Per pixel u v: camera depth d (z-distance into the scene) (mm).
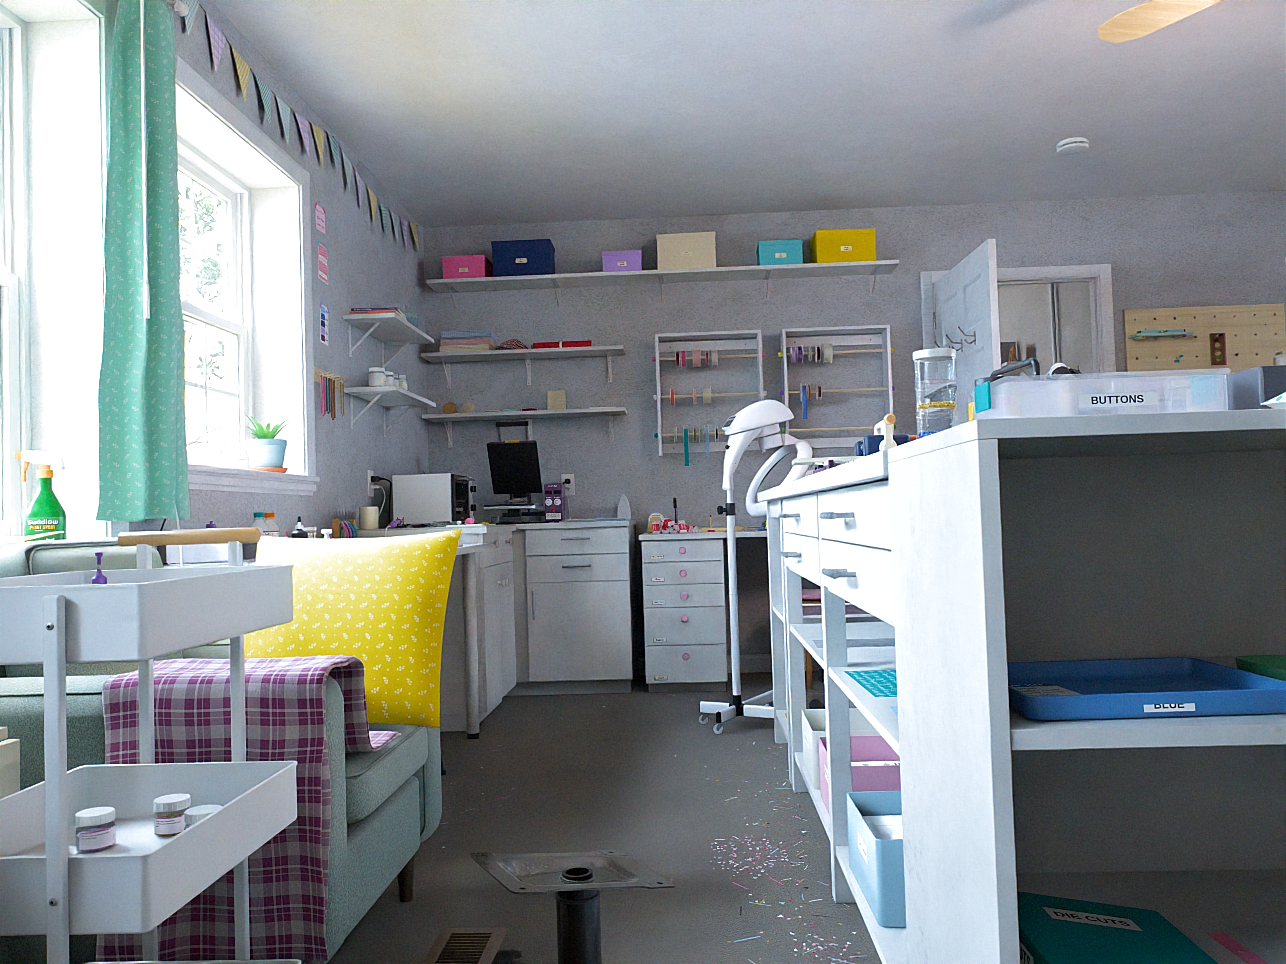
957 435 940
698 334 5225
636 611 5250
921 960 1173
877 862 1723
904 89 3859
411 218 5235
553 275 5189
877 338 5322
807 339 5338
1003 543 1258
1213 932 1055
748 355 5251
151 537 1508
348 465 4142
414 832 2110
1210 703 892
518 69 3583
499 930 2045
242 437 3613
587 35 3347
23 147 2431
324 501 3857
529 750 3658
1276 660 1080
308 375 3701
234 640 1502
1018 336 7043
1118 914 1047
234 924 1532
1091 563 1252
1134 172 4917
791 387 5348
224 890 1534
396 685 2000
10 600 1092
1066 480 1257
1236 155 4720
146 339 2425
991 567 873
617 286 5405
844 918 2060
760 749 3559
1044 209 5320
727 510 3961
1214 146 4590
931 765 1090
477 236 5446
